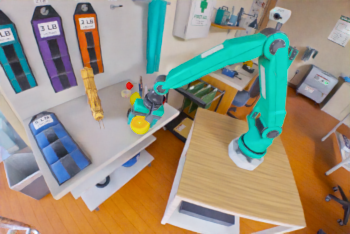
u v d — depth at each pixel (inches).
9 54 14.39
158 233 37.20
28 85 18.42
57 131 19.78
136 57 34.72
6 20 12.42
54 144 17.91
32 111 21.87
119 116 26.03
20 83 17.32
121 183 41.46
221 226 36.17
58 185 15.39
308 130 89.90
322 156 72.39
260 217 18.89
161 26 31.44
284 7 119.06
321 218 44.91
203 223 36.22
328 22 100.59
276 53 12.78
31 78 18.45
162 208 42.52
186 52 51.92
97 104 22.19
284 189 22.87
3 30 12.58
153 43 32.40
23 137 22.83
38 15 14.87
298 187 55.00
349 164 54.42
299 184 56.21
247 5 70.93
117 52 29.83
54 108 24.45
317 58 120.88
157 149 58.73
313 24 109.90
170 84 16.44
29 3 13.92
